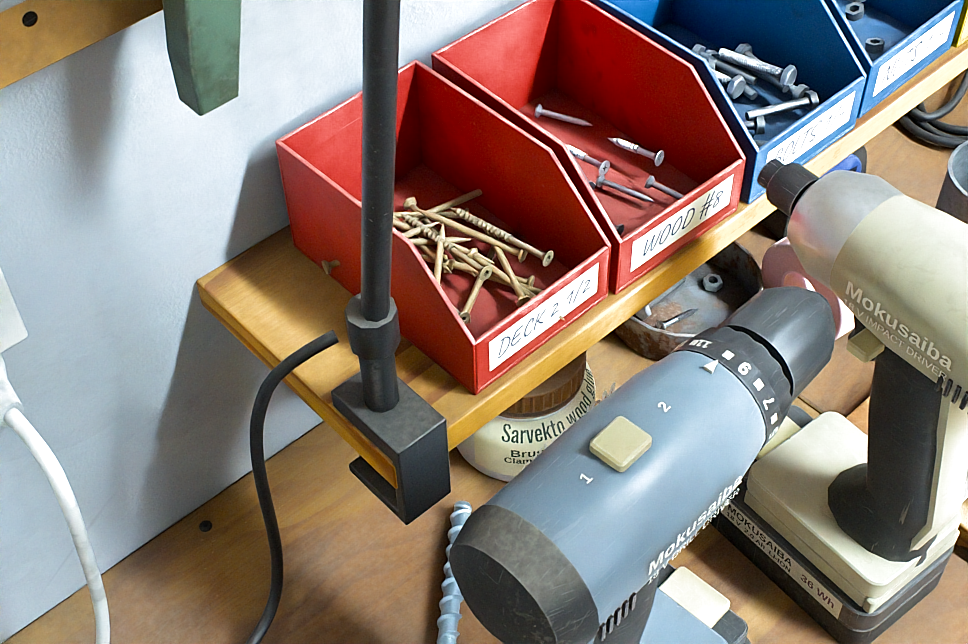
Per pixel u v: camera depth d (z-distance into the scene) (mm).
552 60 737
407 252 586
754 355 522
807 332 539
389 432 587
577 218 631
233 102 618
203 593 737
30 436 520
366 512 770
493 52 699
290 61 629
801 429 726
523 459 757
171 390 702
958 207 820
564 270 661
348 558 750
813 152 711
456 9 689
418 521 765
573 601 460
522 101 740
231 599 735
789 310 542
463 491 778
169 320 671
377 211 496
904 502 637
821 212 582
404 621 723
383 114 457
